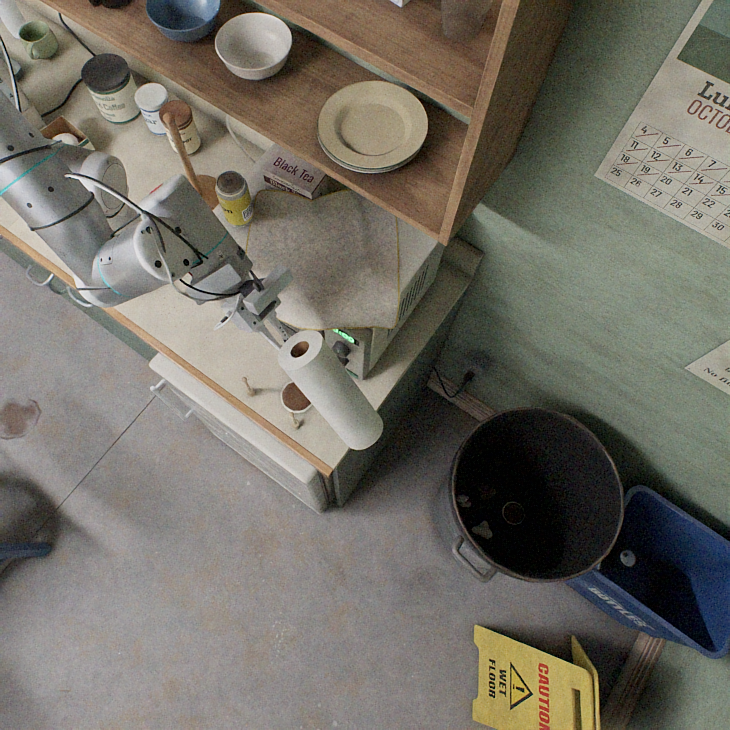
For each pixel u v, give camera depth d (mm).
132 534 2152
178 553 2129
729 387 1258
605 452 1599
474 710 1938
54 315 2468
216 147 1656
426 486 2218
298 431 1363
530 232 1260
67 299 2334
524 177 1141
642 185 982
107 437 2281
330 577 2102
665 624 1594
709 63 766
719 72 768
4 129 792
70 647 2018
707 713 1532
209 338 1446
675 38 772
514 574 1486
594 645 2026
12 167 806
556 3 727
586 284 1283
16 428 2292
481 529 2085
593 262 1213
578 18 829
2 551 1852
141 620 2049
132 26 1208
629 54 825
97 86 1555
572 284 1313
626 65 841
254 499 2199
